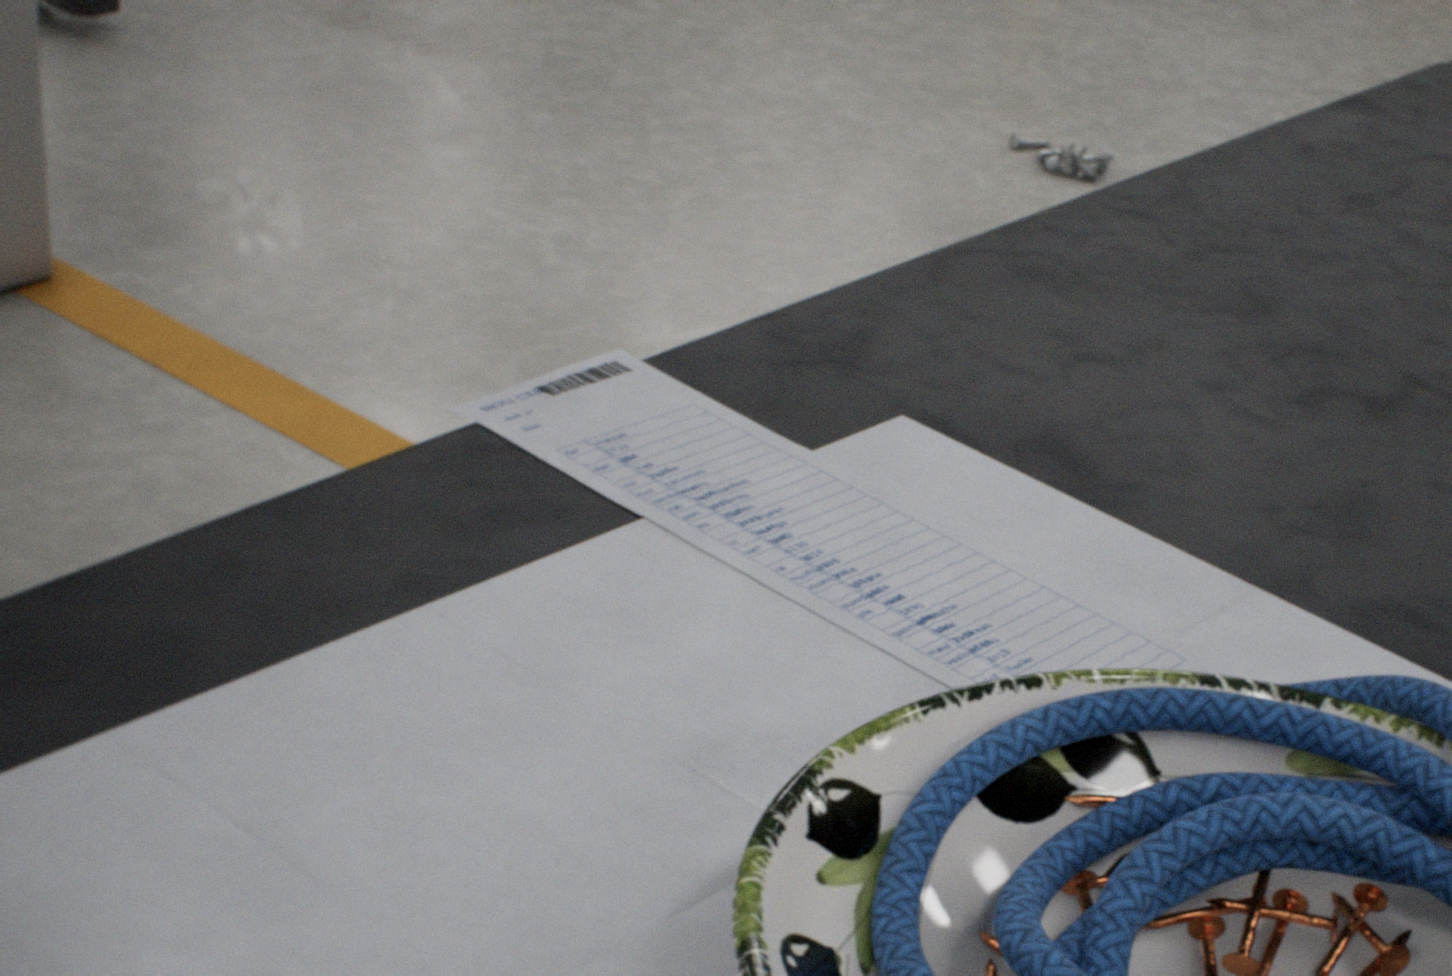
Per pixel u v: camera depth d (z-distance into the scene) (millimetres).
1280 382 944
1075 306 979
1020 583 785
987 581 784
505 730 680
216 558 735
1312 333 988
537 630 725
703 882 635
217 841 622
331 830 632
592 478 806
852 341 923
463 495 786
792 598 758
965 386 904
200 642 696
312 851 624
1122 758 651
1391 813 638
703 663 722
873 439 857
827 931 575
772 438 847
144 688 674
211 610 711
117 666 681
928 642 748
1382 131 1209
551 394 853
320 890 611
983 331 947
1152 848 600
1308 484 875
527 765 667
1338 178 1144
